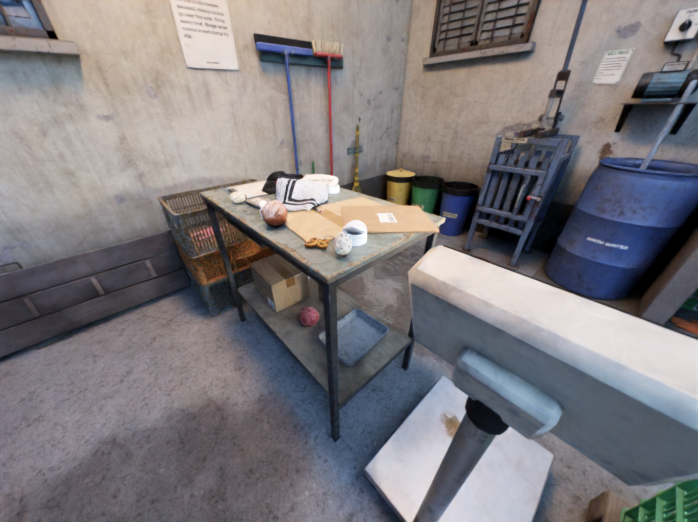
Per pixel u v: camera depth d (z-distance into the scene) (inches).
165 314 62.24
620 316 7.43
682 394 5.95
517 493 29.36
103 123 50.01
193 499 32.52
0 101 41.29
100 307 58.33
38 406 43.21
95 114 48.83
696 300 58.20
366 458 35.98
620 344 6.94
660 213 51.07
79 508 31.93
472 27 77.16
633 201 52.38
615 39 58.68
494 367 9.88
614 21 57.88
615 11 57.29
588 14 60.27
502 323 8.50
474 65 80.54
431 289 10.21
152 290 64.25
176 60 53.45
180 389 45.43
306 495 32.66
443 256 10.80
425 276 10.42
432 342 12.87
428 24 85.93
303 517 30.90
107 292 58.53
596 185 57.73
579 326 7.53
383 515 30.91
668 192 49.13
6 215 46.38
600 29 59.76
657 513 22.48
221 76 59.71
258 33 61.21
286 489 33.21
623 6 56.27
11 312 49.61
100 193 53.71
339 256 24.24
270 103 69.35
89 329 58.40
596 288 62.44
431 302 10.62
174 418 41.16
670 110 56.59
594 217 58.40
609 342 7.04
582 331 7.41
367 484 33.49
